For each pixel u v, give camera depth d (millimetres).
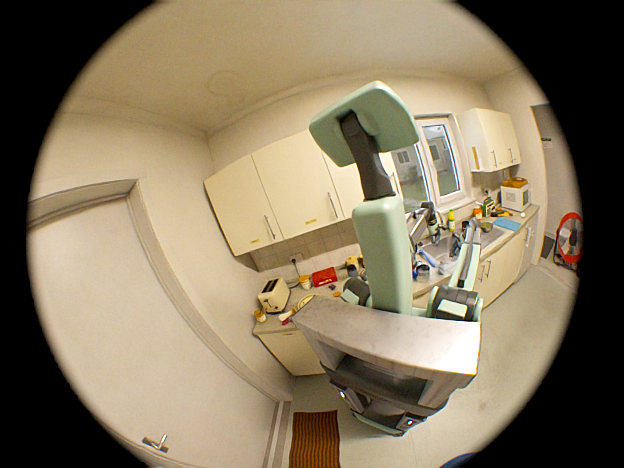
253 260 1494
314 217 1016
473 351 113
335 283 1254
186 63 342
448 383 120
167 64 273
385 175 261
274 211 1024
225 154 1215
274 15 246
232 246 1124
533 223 522
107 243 377
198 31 189
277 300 1095
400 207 266
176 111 652
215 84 619
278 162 930
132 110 364
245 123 1124
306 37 445
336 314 350
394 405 265
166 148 705
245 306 1122
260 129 1137
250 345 972
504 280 754
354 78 922
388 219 232
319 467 302
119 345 268
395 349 205
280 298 1130
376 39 452
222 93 738
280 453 463
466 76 571
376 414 560
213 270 937
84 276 217
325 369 455
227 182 987
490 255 707
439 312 306
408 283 301
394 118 203
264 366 988
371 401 671
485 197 1068
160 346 478
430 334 194
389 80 886
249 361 861
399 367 183
